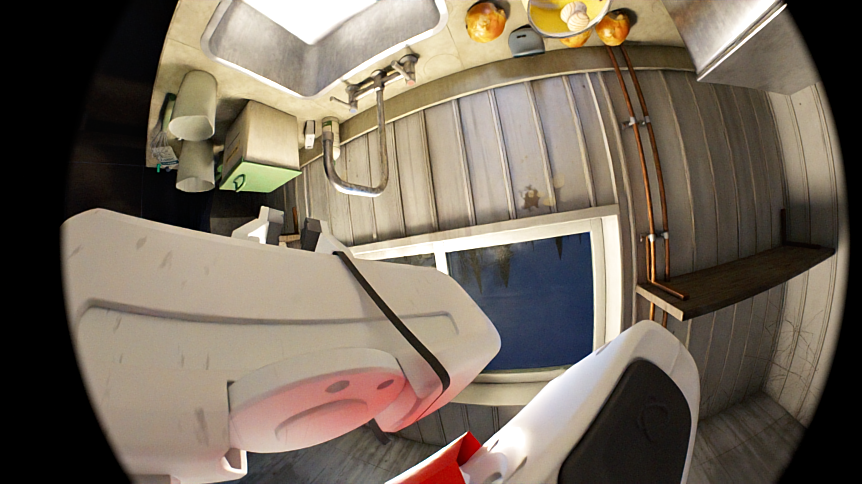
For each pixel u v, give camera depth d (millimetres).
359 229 752
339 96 573
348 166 752
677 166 429
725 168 362
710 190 393
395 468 622
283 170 543
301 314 58
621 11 301
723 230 382
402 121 673
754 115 277
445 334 100
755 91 253
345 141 727
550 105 535
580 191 533
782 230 256
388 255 878
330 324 65
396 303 94
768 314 292
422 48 463
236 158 427
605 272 618
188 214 1911
